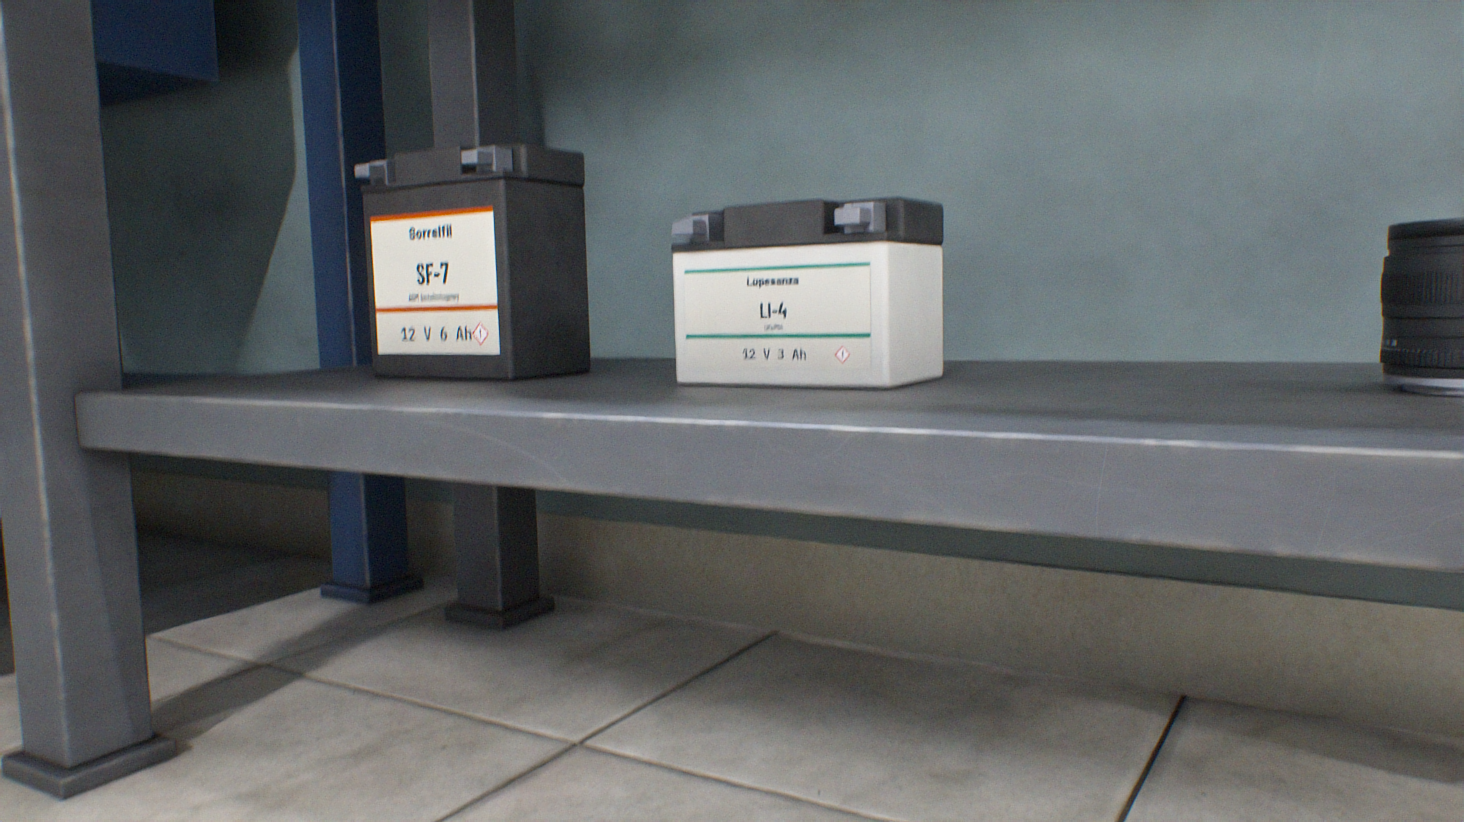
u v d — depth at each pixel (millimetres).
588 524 942
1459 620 610
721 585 875
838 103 782
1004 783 575
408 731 667
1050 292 716
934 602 778
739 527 865
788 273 488
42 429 574
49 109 572
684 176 858
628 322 902
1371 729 632
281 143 1113
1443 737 619
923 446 329
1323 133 625
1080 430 315
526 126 939
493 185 577
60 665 587
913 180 758
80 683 596
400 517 991
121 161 1269
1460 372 381
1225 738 625
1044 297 719
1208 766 589
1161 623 696
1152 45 668
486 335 590
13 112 557
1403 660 627
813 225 479
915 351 494
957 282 749
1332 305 631
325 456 479
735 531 867
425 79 997
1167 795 556
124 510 613
